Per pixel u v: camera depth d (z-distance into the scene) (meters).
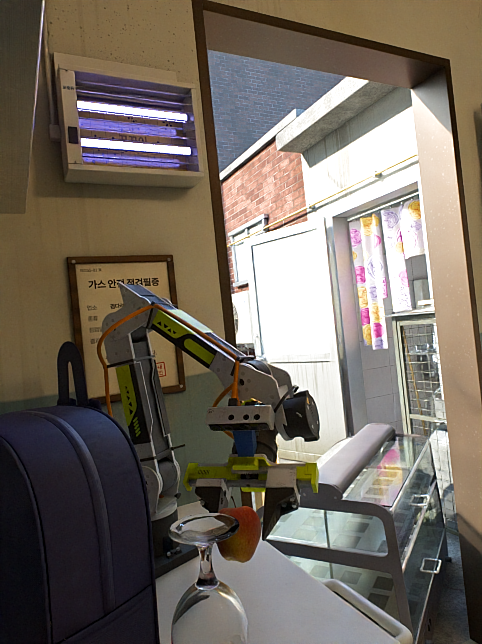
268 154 4.553
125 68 1.068
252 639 0.553
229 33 1.295
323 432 3.846
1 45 0.386
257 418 0.597
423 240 3.216
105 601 0.419
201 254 1.148
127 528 0.443
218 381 1.148
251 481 0.625
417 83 1.689
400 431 4.127
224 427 0.615
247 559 0.541
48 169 1.001
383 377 4.076
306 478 0.603
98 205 1.044
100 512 0.422
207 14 1.208
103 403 1.013
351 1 1.418
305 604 0.611
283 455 4.141
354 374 3.759
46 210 0.994
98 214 1.043
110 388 1.025
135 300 0.756
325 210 3.822
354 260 3.779
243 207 5.112
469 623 1.687
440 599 1.936
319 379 3.844
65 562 0.393
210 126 1.178
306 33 1.332
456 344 1.638
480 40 1.685
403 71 1.594
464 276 1.587
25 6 0.345
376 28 1.458
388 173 3.173
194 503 1.011
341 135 3.570
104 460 0.445
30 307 0.969
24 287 0.966
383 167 3.210
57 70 0.963
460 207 1.580
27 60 0.409
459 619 1.801
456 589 1.993
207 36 1.298
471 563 1.658
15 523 0.401
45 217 0.993
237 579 0.688
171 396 1.092
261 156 4.676
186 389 1.110
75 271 1.002
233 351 0.743
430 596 1.745
